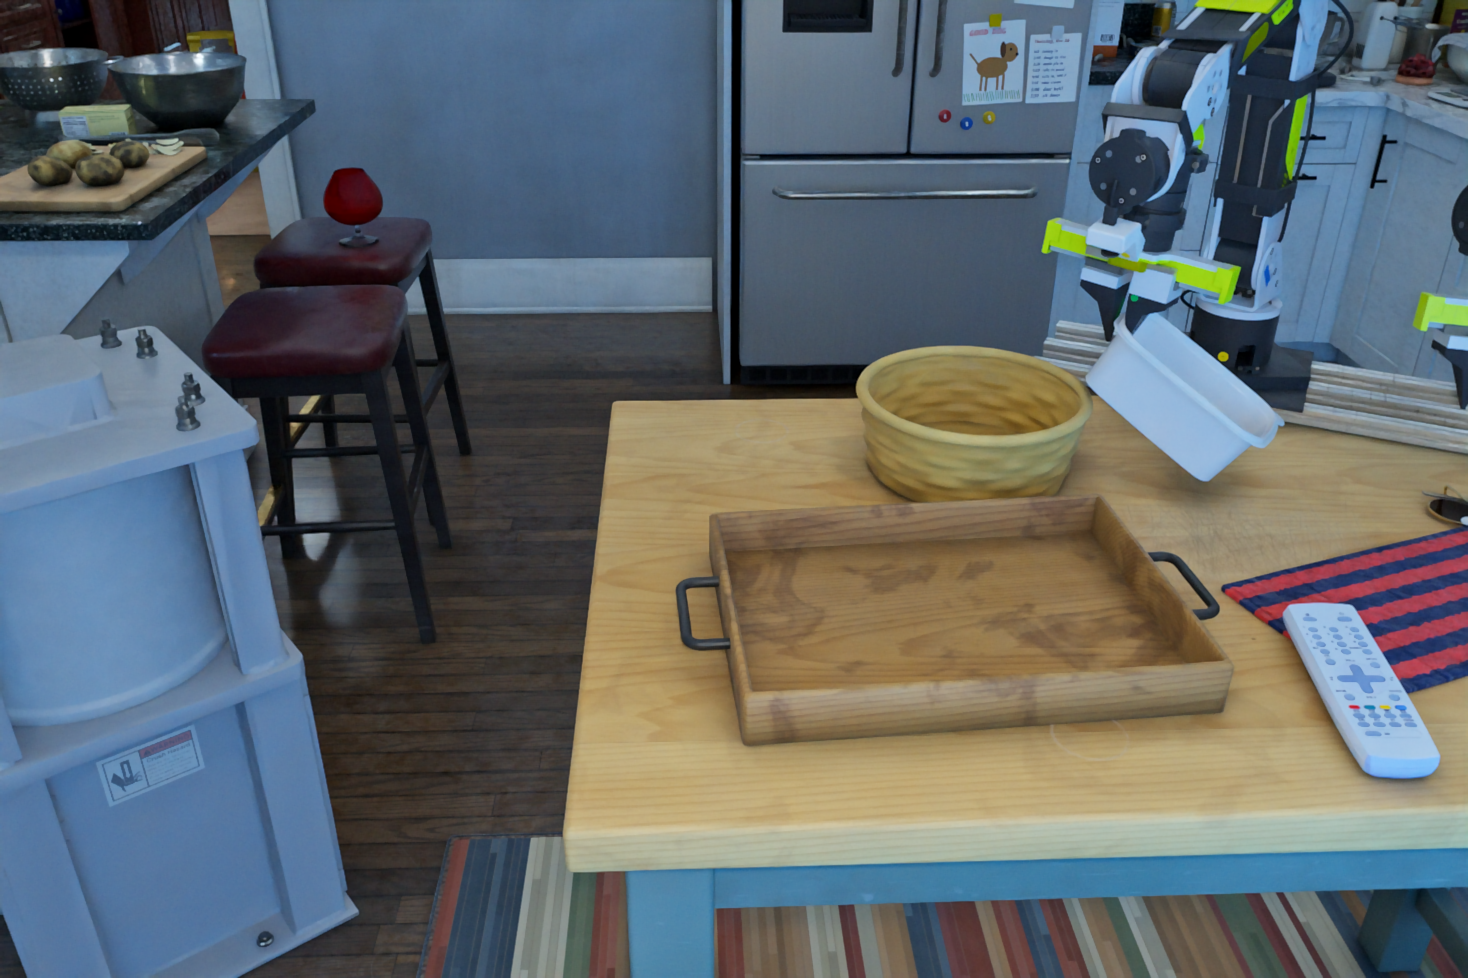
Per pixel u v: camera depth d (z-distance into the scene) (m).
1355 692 0.913
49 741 1.517
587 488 3.133
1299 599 1.060
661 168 4.063
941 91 3.246
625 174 4.067
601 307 4.262
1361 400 1.406
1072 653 0.984
